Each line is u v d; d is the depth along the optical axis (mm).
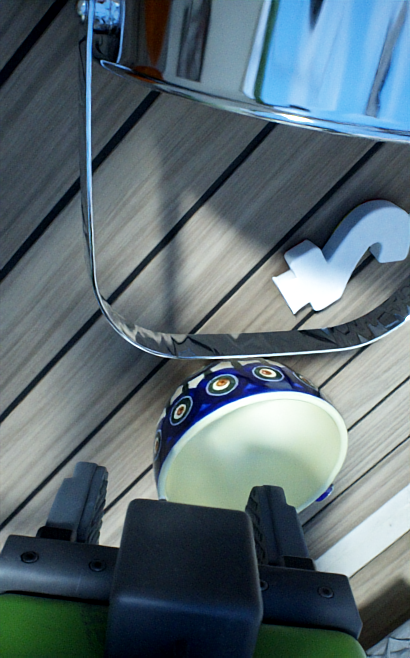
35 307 313
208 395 312
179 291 331
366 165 320
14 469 371
